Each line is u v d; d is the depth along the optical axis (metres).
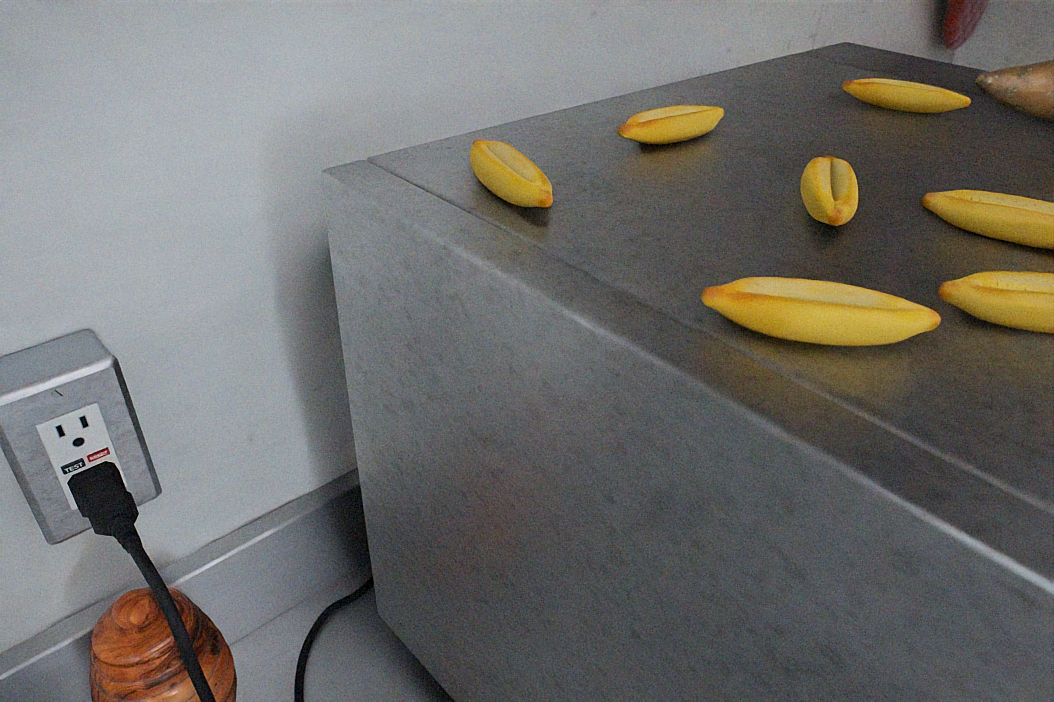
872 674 0.251
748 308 0.279
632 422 0.295
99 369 0.433
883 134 0.506
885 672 0.246
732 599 0.290
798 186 0.419
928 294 0.321
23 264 0.424
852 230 0.373
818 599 0.257
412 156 0.435
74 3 0.388
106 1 0.397
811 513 0.245
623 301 0.306
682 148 0.465
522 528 0.392
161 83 0.433
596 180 0.414
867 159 0.462
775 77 0.623
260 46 0.462
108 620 0.484
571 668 0.409
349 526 0.678
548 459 0.350
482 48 0.579
